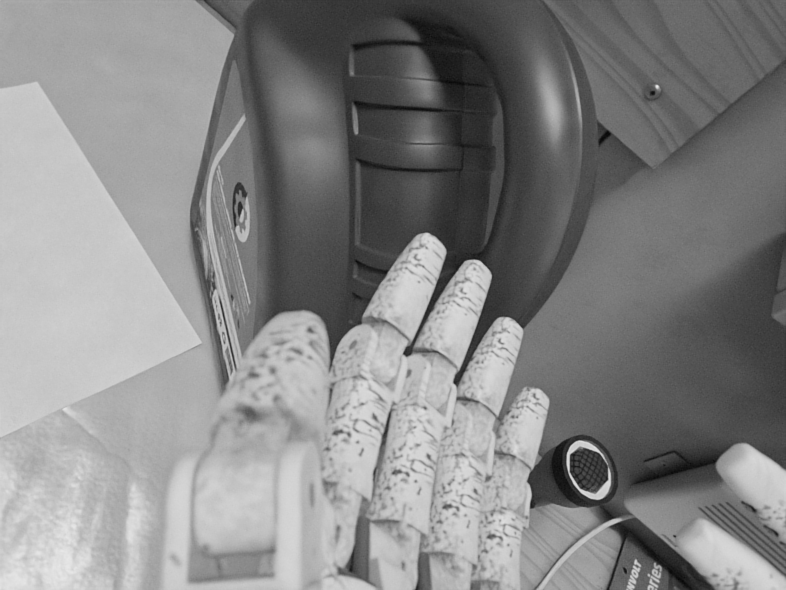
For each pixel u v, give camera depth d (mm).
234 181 279
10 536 281
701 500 579
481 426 163
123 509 306
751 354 488
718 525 589
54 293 338
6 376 309
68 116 395
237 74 256
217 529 60
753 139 385
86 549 292
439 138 225
